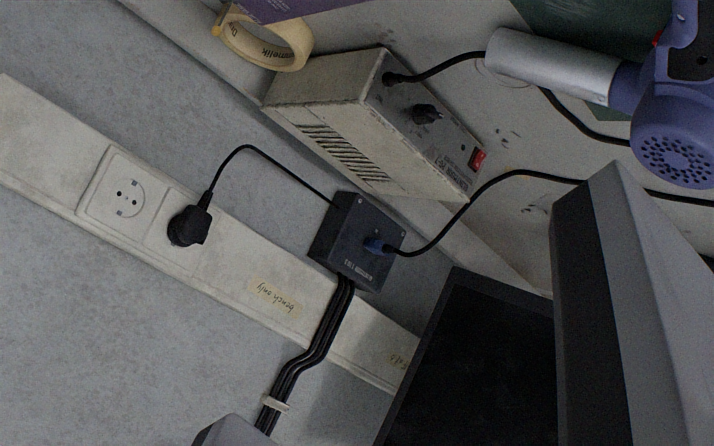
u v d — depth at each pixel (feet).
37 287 2.216
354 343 2.817
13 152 2.007
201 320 2.549
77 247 2.264
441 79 1.950
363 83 1.892
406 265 3.058
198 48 2.235
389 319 2.903
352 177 2.499
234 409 2.689
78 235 2.260
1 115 1.973
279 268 2.560
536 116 1.865
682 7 0.945
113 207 2.158
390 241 2.788
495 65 1.538
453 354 2.507
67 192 2.109
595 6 1.307
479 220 2.895
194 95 2.395
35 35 2.089
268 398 2.708
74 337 2.306
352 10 1.837
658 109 1.128
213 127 2.452
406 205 2.825
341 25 1.943
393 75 1.865
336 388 2.953
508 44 1.495
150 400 2.491
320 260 2.697
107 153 2.127
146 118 2.318
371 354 2.879
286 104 2.168
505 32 1.514
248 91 2.356
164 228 2.247
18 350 2.215
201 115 2.421
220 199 2.512
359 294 2.935
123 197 2.170
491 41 1.526
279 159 2.617
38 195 2.064
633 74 1.284
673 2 0.966
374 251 2.684
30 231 2.177
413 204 2.845
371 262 2.751
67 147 2.087
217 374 2.622
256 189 2.584
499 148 2.172
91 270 2.301
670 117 1.103
